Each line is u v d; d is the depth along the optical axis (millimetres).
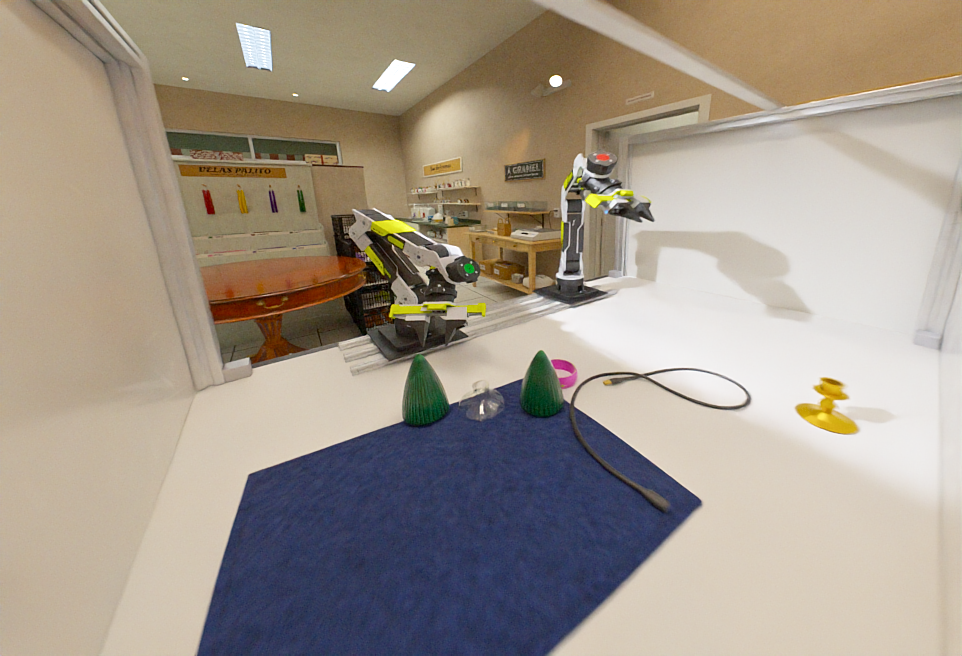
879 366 644
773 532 331
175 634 259
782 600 275
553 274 3266
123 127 491
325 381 619
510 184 3631
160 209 534
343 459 428
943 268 715
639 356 698
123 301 392
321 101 5288
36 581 210
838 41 1443
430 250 649
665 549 316
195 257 582
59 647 217
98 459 292
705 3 1835
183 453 446
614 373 623
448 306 637
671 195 1199
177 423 481
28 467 220
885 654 242
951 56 1215
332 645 249
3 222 239
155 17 2826
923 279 759
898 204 771
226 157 2487
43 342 255
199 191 2363
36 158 288
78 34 391
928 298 732
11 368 222
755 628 258
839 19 1430
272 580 293
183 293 567
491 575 294
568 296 1025
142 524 340
